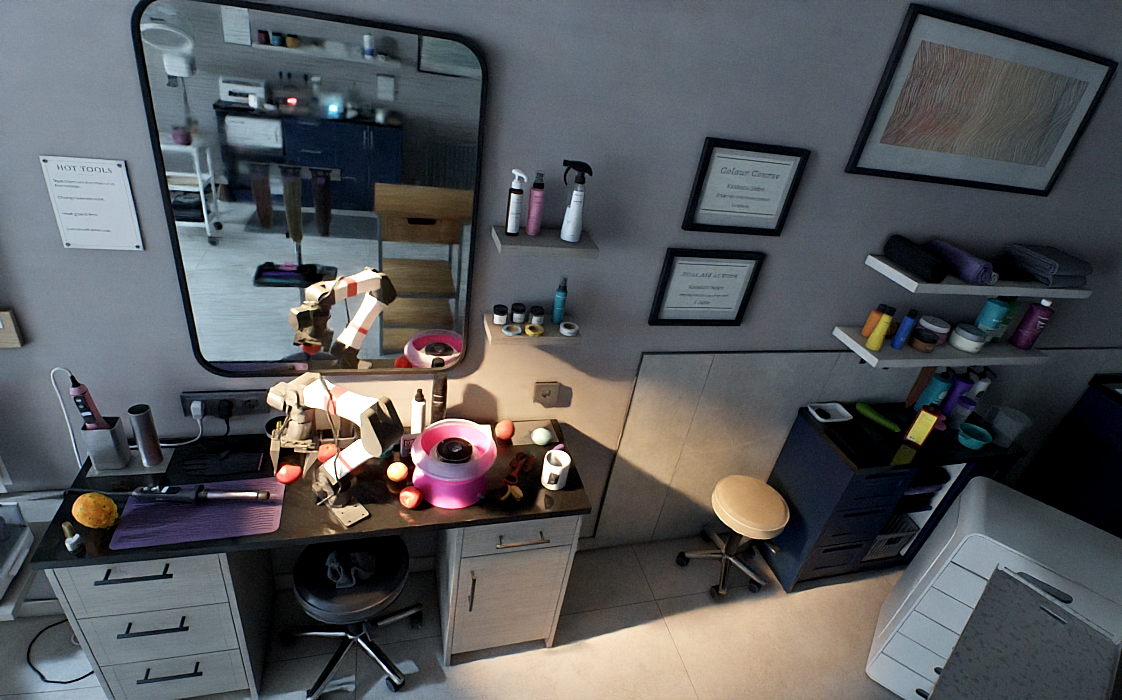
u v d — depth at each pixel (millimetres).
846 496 2313
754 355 2274
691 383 2263
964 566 1953
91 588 1474
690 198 1820
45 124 1286
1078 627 1566
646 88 1608
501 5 1406
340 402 1440
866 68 1755
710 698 2162
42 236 1404
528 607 2039
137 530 1482
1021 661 1445
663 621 2408
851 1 1632
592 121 1616
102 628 1557
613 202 1766
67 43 1220
